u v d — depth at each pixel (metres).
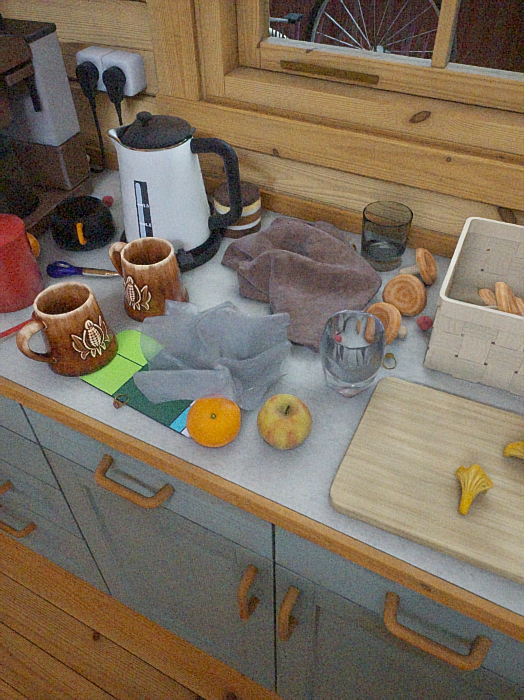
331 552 0.711
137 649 1.413
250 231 1.079
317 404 0.788
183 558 0.980
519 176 0.875
